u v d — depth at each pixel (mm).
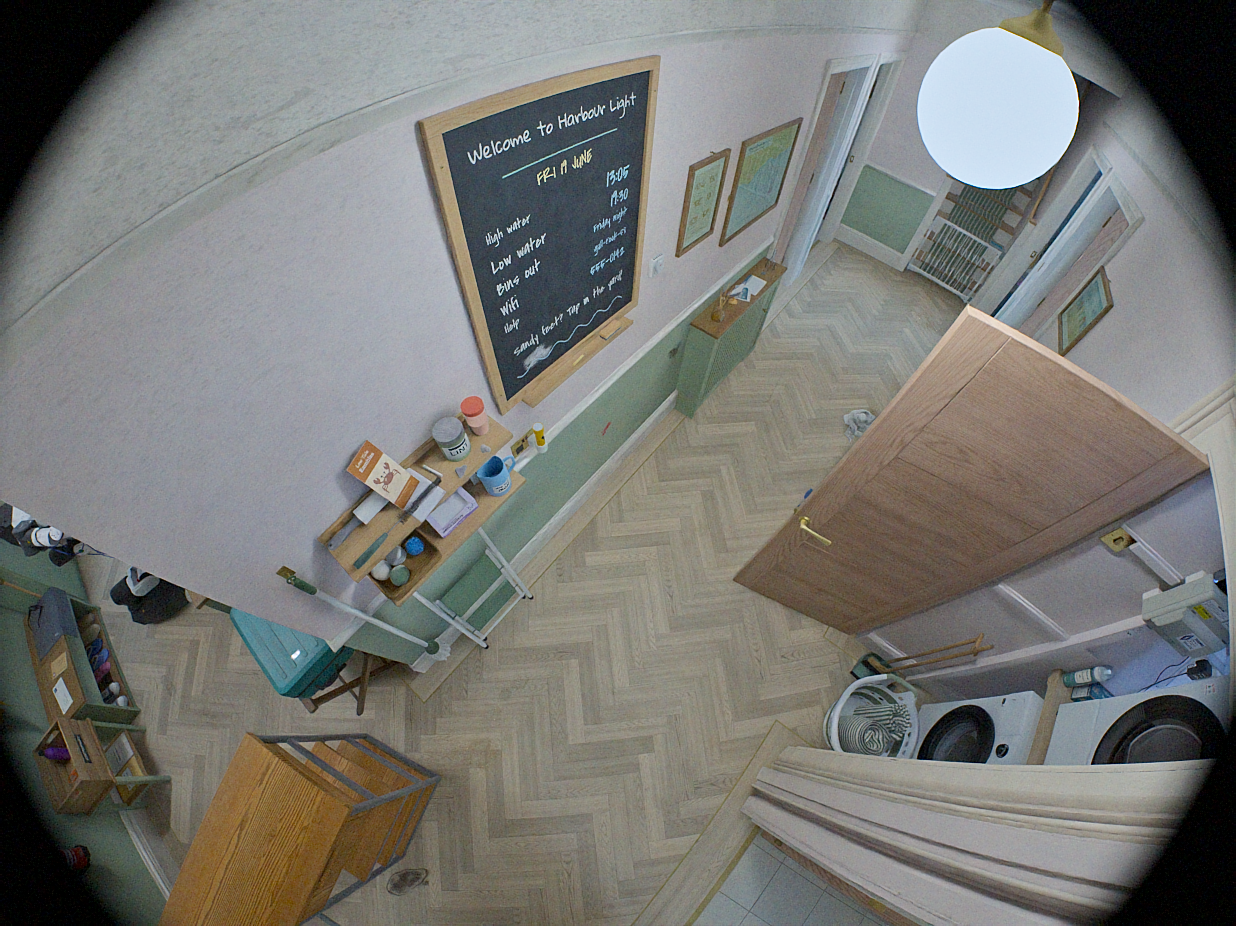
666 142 1294
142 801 1696
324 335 809
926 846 823
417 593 1688
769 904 1719
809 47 1554
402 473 1175
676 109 1217
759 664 2337
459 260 953
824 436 3131
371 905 1641
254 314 661
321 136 555
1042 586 1266
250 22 371
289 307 711
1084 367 1430
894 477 1292
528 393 1539
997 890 591
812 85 1825
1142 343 1070
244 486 830
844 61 1869
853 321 3825
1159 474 743
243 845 1034
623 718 2188
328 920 1553
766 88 1528
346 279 776
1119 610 1061
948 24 2377
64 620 1786
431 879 1741
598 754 2095
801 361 3511
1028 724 1394
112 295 442
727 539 2709
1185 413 746
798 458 3026
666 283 1946
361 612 1404
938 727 1857
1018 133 402
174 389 602
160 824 1655
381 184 709
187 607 2320
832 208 4180
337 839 1108
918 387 1008
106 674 1979
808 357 3540
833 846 1156
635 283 1677
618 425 2541
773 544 2002
